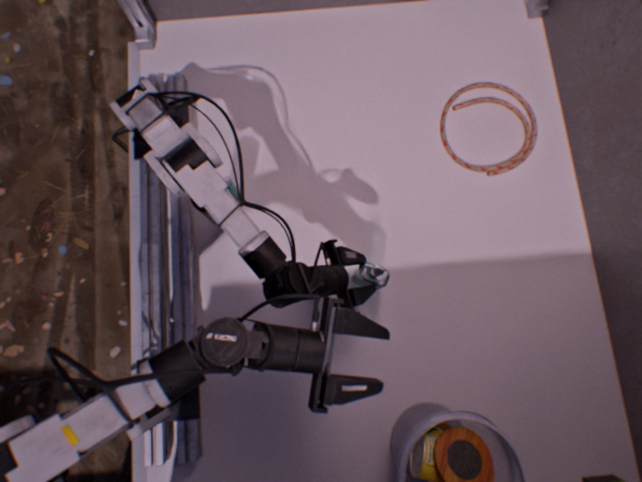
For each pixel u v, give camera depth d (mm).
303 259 934
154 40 1033
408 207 956
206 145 615
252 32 1037
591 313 912
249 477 853
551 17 1006
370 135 987
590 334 904
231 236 626
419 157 977
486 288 922
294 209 955
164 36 1035
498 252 937
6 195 1889
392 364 893
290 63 1021
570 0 933
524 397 881
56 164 1916
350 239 942
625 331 856
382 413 875
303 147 982
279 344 502
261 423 872
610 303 892
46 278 1821
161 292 892
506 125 992
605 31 838
